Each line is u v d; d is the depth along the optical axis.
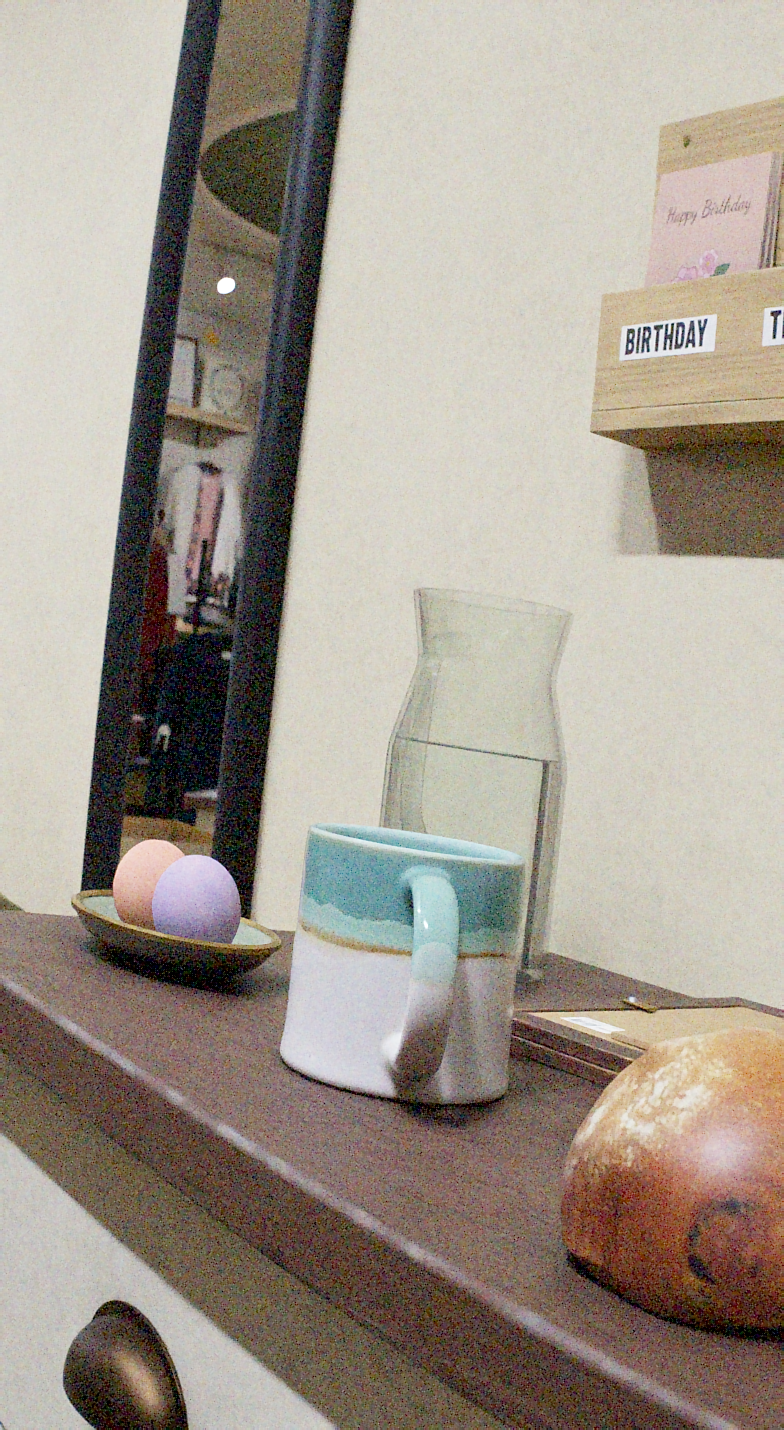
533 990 0.940
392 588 1.331
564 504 1.157
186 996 0.756
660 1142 0.417
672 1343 0.393
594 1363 0.381
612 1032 0.733
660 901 1.043
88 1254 0.683
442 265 1.310
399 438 1.341
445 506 1.279
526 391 1.204
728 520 1.019
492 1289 0.419
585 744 1.118
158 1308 0.625
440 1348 0.431
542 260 1.200
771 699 0.977
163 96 1.823
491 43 1.278
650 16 1.114
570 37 1.191
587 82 1.170
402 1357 0.487
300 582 1.454
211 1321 0.588
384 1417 0.492
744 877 0.983
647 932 1.051
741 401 0.946
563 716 1.140
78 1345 0.639
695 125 1.054
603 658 1.109
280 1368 0.546
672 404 0.997
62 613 1.916
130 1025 0.671
